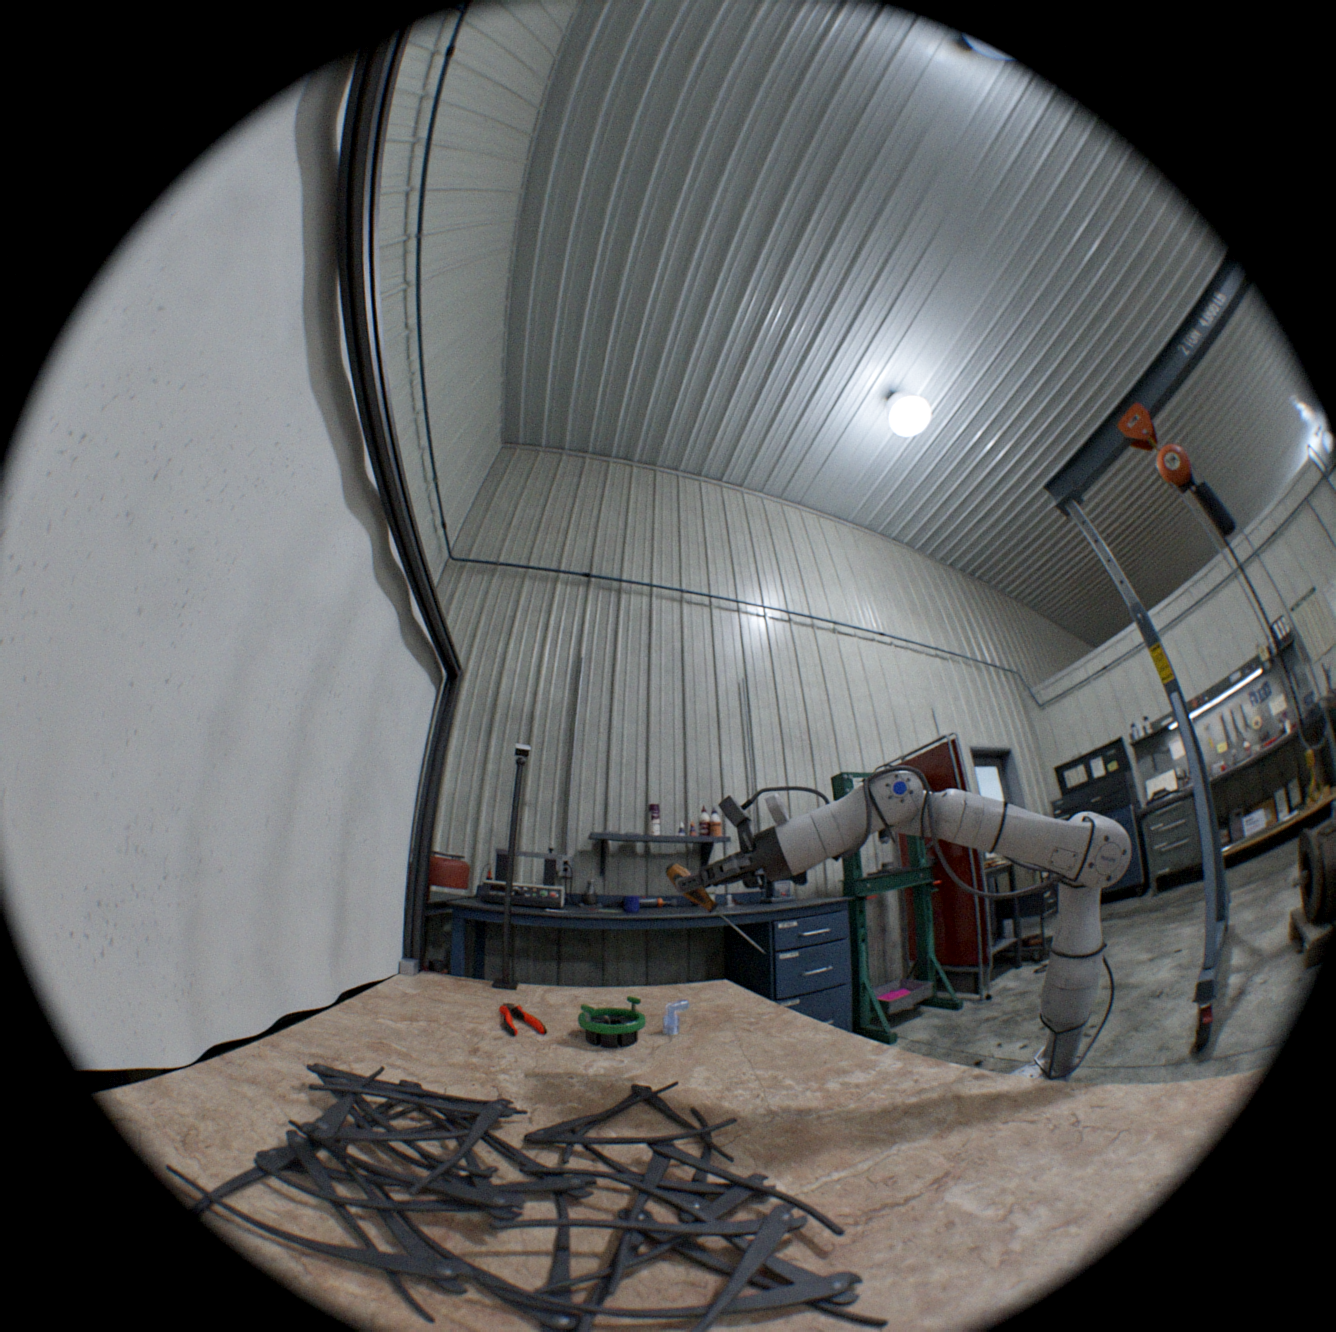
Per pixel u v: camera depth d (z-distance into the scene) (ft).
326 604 1.503
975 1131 0.497
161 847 0.499
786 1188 0.513
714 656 10.101
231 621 0.872
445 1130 0.661
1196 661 6.127
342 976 1.553
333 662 1.692
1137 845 6.879
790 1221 0.345
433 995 1.969
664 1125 0.899
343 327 0.939
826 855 1.593
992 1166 0.322
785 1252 0.275
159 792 0.533
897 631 12.921
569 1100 1.032
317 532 1.340
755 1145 0.746
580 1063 1.386
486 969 5.759
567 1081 1.190
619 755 8.342
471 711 7.825
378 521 1.853
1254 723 3.498
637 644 9.677
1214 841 1.976
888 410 9.420
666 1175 0.616
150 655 0.516
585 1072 1.297
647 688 9.223
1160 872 5.570
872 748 10.290
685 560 11.415
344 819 1.809
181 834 0.597
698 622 10.495
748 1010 2.203
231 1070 0.377
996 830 1.264
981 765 12.159
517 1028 1.724
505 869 5.918
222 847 0.818
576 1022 1.955
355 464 1.485
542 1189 0.473
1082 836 1.018
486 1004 2.037
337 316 0.862
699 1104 1.046
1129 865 6.978
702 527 12.324
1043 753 12.867
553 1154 0.674
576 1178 0.539
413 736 2.925
